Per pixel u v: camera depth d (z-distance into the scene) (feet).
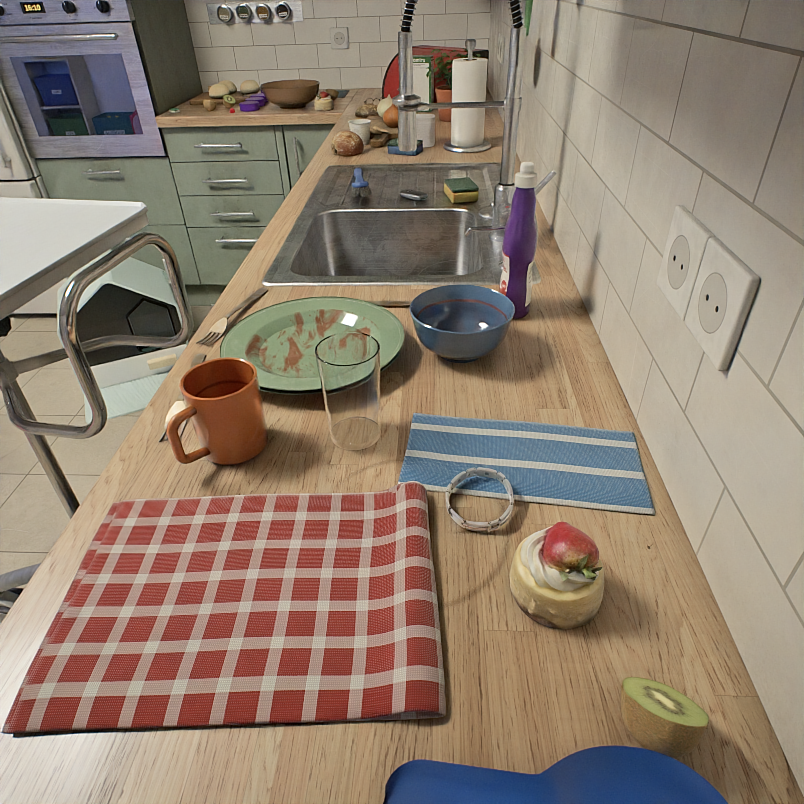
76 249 3.225
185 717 1.399
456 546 1.808
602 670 1.475
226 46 8.977
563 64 3.615
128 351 8.592
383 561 1.738
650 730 1.239
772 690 1.353
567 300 3.124
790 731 1.284
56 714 1.408
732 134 1.550
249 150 8.072
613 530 1.841
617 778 1.239
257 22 8.760
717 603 1.620
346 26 8.741
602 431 2.216
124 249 3.075
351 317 2.906
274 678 1.465
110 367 7.751
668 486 1.959
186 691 1.445
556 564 1.529
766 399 1.384
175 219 8.716
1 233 3.530
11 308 2.860
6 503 6.189
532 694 1.432
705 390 1.696
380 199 4.657
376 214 4.423
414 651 1.472
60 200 3.980
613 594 1.653
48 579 1.754
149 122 7.850
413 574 1.659
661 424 2.022
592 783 1.237
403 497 1.899
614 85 2.578
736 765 1.292
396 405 2.409
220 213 8.488
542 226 4.034
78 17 7.168
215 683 1.459
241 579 1.710
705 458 1.693
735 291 1.473
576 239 3.255
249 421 2.067
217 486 2.055
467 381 2.535
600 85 2.798
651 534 1.823
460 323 2.827
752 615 1.439
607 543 1.800
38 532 5.846
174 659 1.515
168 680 1.469
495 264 3.516
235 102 8.393
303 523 1.875
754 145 1.443
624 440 2.171
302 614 1.610
